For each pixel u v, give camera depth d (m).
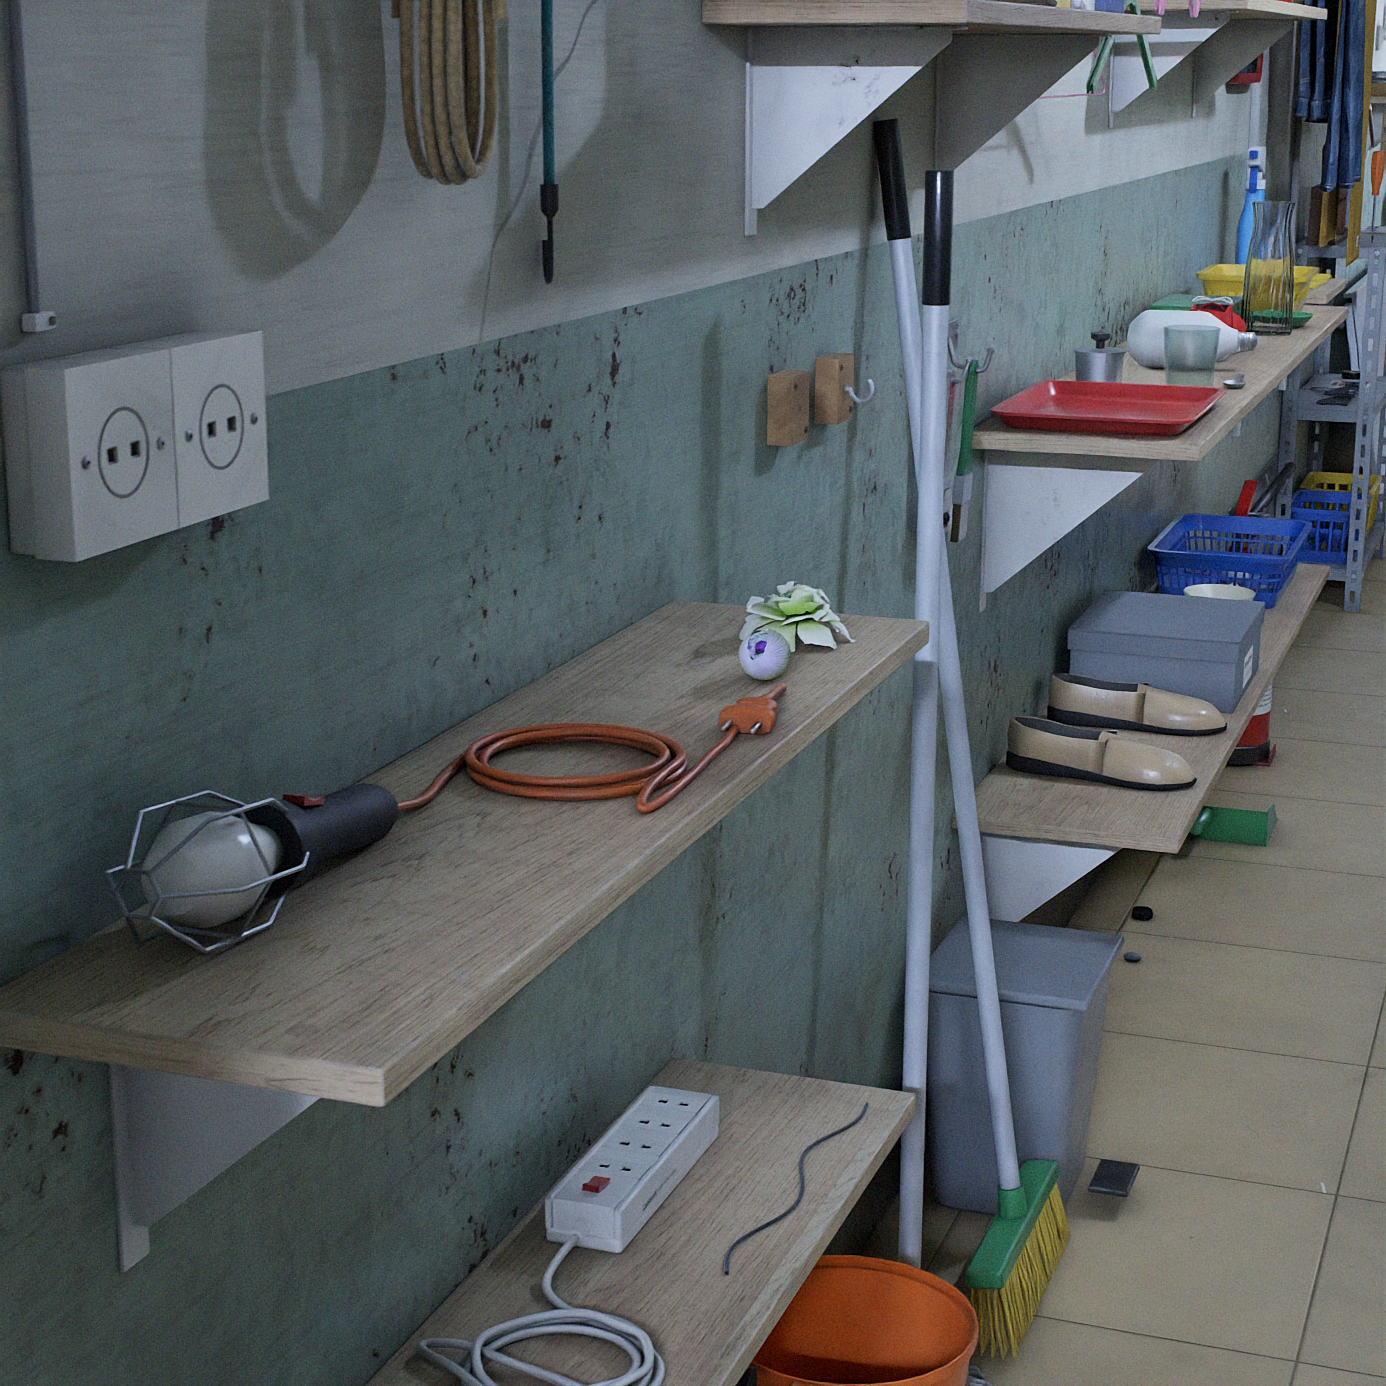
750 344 2.072
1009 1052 2.720
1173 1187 2.865
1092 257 3.456
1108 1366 2.473
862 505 2.445
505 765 1.488
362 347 1.414
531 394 1.648
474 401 1.564
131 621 1.210
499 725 1.578
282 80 1.302
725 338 2.010
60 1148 1.192
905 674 2.667
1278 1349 2.507
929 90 2.546
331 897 1.253
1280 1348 2.509
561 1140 1.821
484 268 1.560
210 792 1.212
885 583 2.554
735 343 2.035
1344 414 5.767
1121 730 3.307
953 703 2.468
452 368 1.529
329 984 1.136
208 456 1.196
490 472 1.596
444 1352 1.576
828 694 1.657
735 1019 2.199
